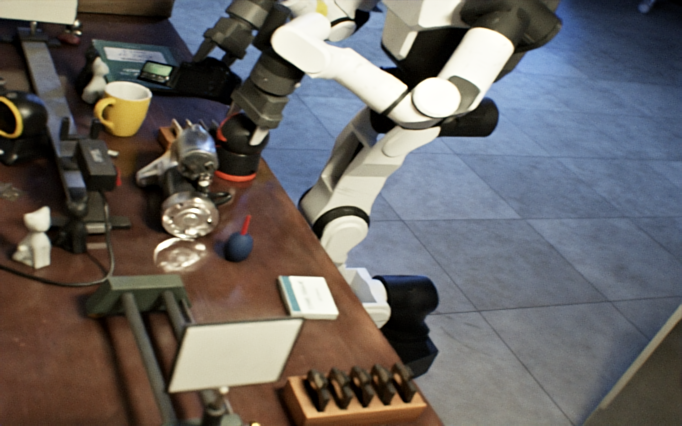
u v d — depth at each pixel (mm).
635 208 3943
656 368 2038
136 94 1680
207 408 919
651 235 3727
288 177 3363
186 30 4543
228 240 1371
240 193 1591
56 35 2037
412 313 2304
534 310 2951
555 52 6009
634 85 5767
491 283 3038
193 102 1895
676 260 3571
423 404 1142
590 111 5038
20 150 1475
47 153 1526
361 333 1306
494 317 2850
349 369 1224
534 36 1511
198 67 1706
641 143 4762
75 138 1437
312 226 1980
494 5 1461
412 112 1412
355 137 1949
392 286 2277
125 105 1608
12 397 1024
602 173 4223
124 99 1599
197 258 1372
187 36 4467
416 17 1620
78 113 1712
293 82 1464
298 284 1353
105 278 1255
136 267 1311
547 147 4348
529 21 1487
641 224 3803
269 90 1466
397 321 2308
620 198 4003
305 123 3862
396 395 1146
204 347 839
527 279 3126
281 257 1436
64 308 1187
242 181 1633
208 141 1421
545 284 3126
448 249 3176
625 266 3409
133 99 1688
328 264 1453
